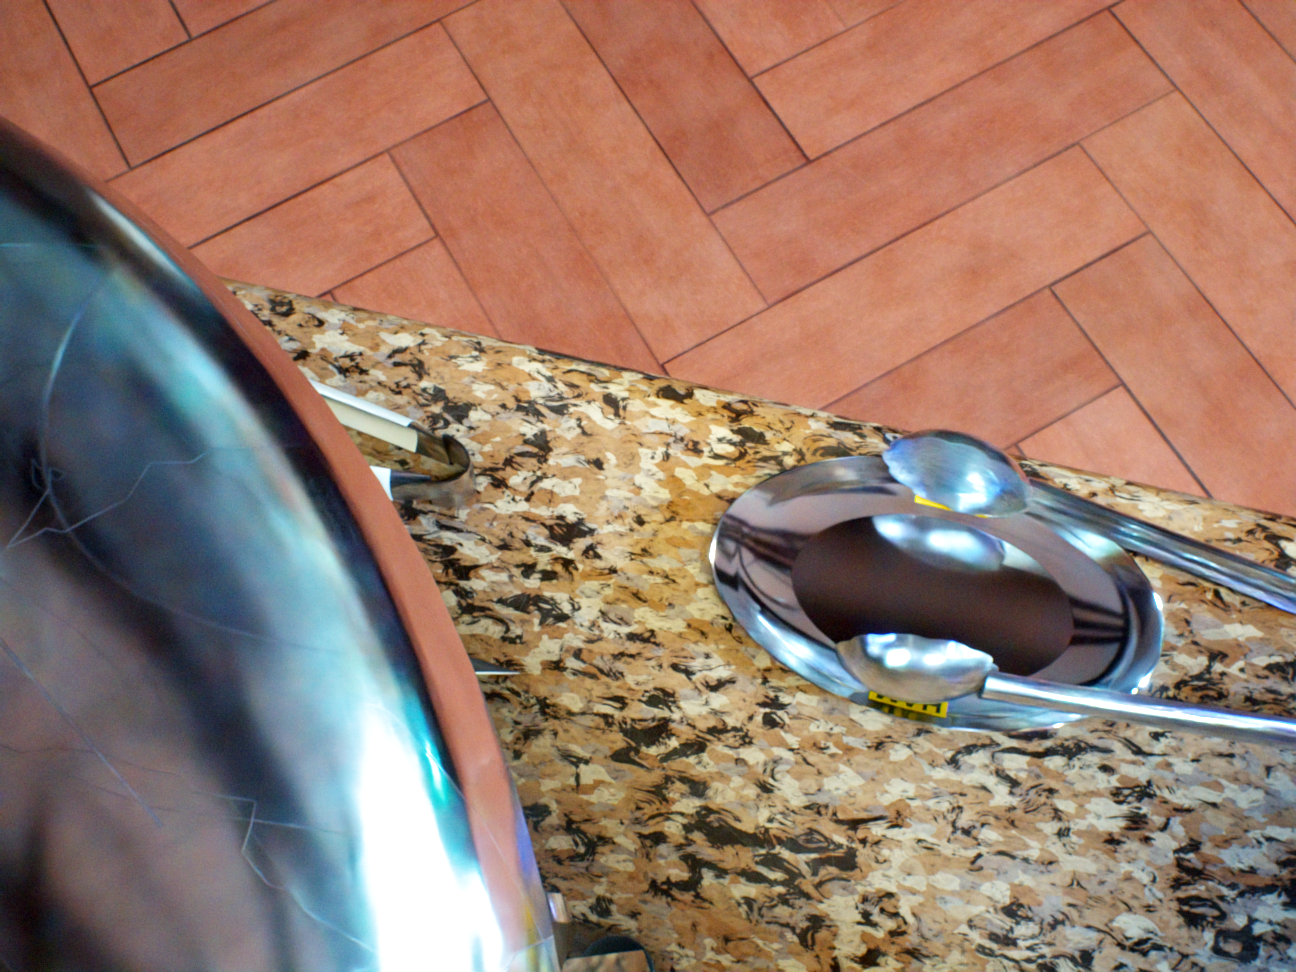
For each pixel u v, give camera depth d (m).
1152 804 0.442
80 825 0.163
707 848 0.445
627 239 1.598
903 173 1.608
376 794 0.183
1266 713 0.450
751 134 1.637
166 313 0.213
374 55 1.706
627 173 1.628
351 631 0.194
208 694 0.177
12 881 0.158
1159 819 0.440
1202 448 1.473
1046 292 1.546
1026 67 1.649
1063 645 0.458
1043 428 1.490
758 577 0.469
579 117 1.658
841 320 1.548
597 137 1.647
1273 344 1.510
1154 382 1.502
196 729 0.174
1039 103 1.631
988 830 0.442
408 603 0.206
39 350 0.196
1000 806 0.444
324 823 0.176
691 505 0.485
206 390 0.205
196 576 0.185
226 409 0.205
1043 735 0.451
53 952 0.156
